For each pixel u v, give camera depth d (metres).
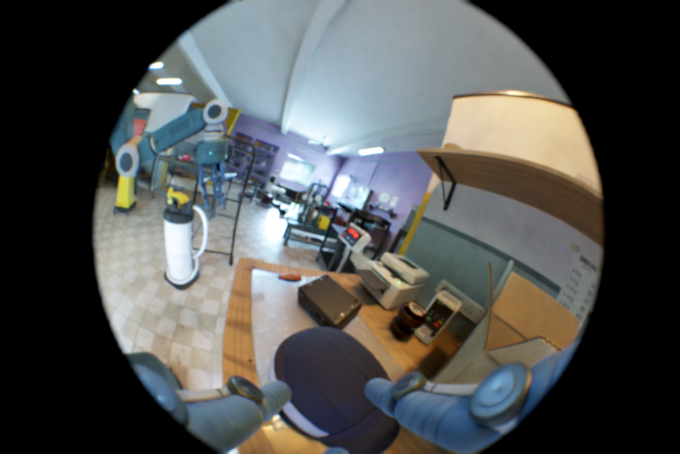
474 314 0.365
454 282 0.500
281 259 1.906
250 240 1.936
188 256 0.711
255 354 0.165
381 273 0.518
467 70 0.689
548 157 0.162
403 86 1.614
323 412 0.075
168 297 0.467
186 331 0.411
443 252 0.580
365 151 4.007
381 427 0.082
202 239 1.289
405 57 0.996
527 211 0.282
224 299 0.863
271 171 6.421
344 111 3.158
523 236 0.291
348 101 2.647
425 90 1.477
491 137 0.411
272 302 0.306
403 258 0.655
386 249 3.912
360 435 0.063
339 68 1.609
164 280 0.527
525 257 0.271
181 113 0.964
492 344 0.186
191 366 0.254
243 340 0.177
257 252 1.760
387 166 4.658
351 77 1.799
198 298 0.689
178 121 0.129
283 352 0.138
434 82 1.221
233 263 1.310
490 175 0.341
